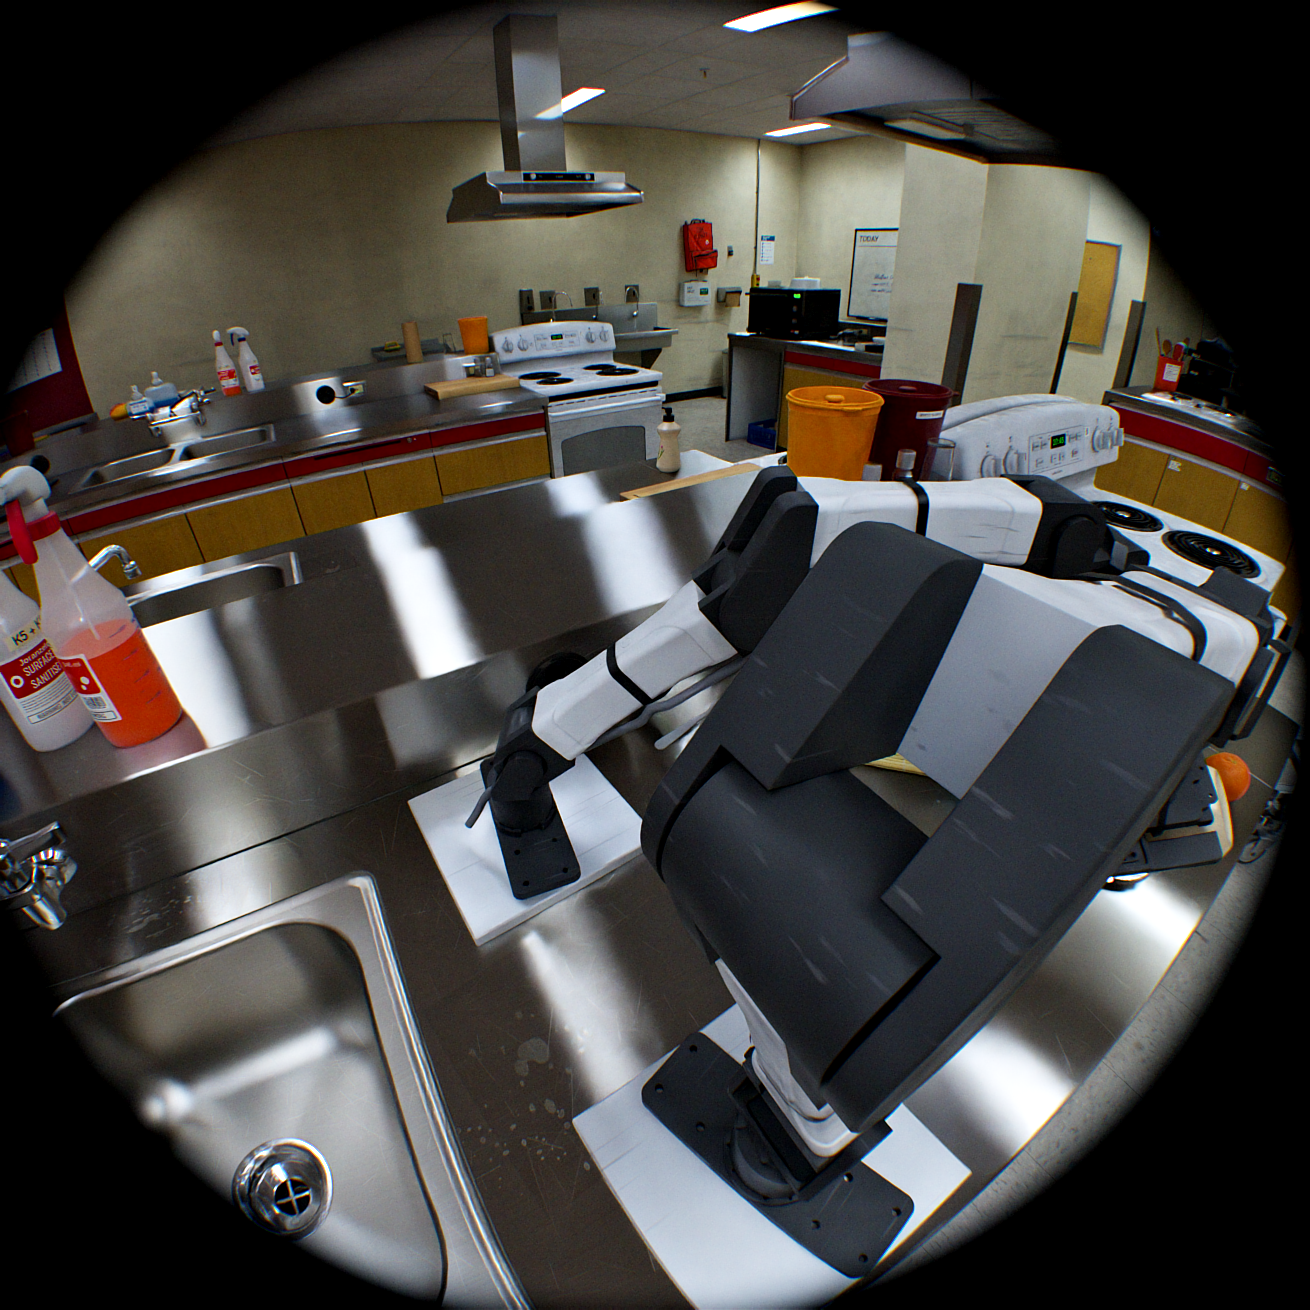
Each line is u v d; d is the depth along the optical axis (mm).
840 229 6015
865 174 5494
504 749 548
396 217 4596
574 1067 454
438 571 881
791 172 6090
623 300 5948
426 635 731
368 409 2748
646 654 499
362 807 693
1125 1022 437
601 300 5564
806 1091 145
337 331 4817
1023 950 96
